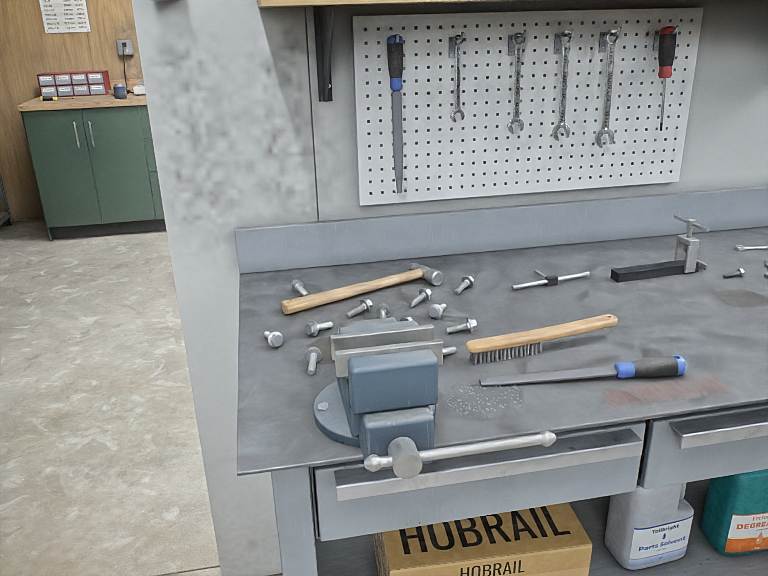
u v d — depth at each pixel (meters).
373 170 1.412
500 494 0.970
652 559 1.537
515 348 1.061
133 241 4.533
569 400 0.946
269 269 1.444
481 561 1.270
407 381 0.740
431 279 1.335
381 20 1.302
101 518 2.035
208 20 1.263
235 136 1.353
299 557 0.936
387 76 1.345
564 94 1.383
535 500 0.988
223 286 1.468
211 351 1.520
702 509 1.723
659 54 1.395
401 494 0.935
